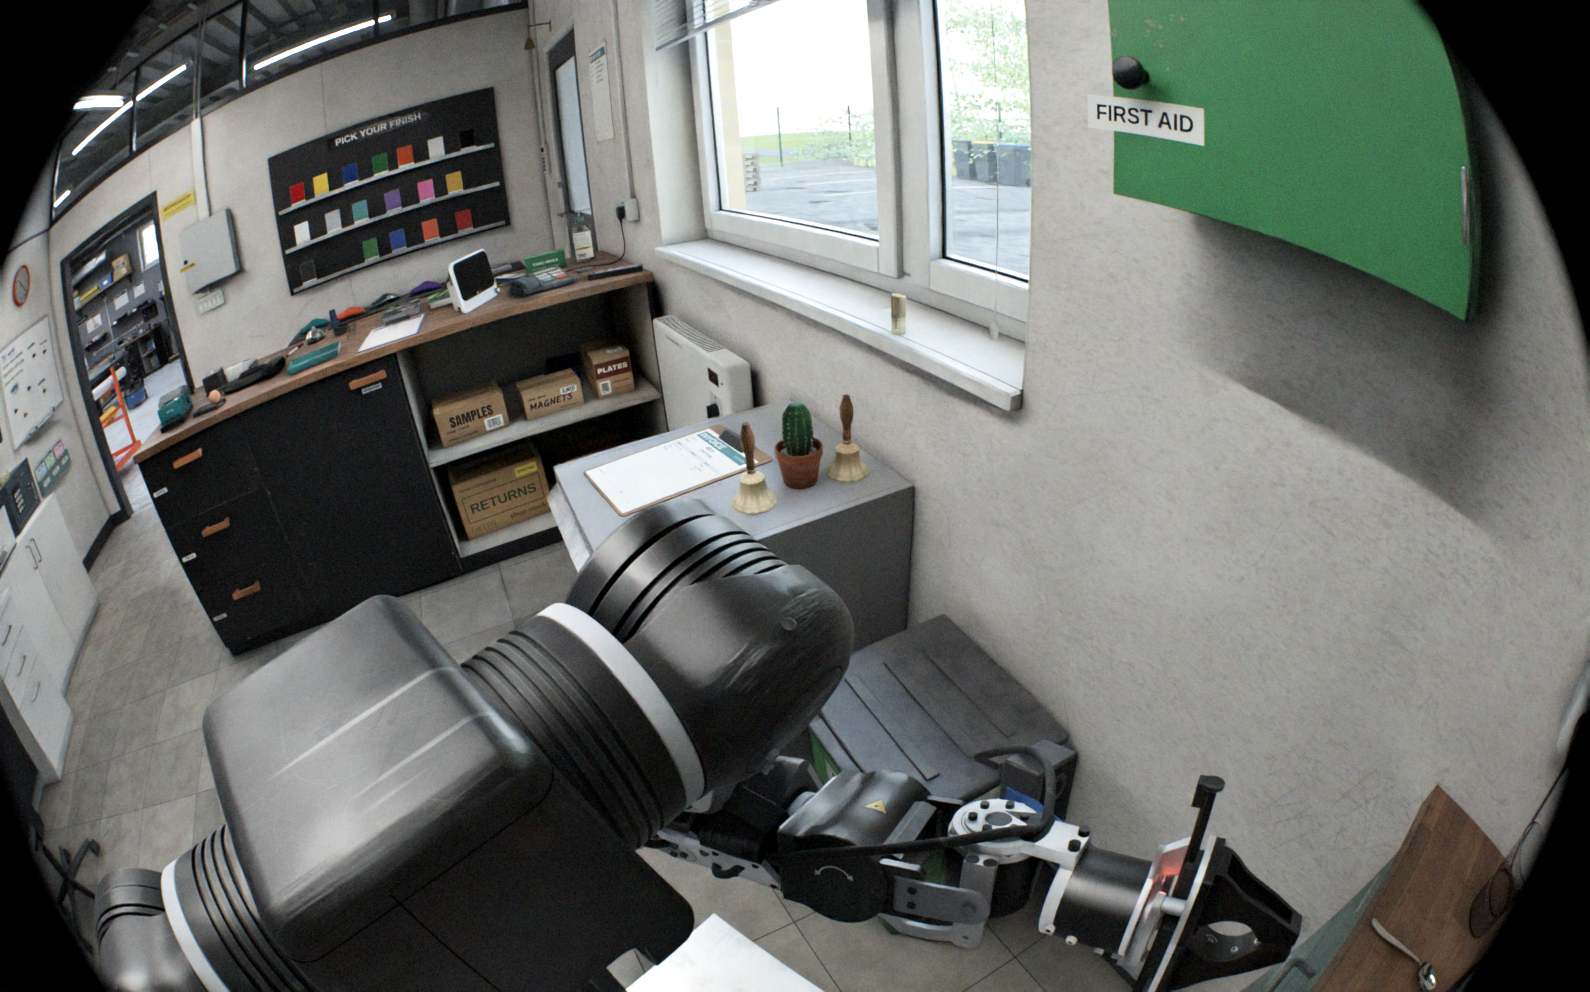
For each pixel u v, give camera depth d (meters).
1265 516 0.621
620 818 0.212
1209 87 0.375
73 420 2.520
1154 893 0.277
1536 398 0.254
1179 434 0.707
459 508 2.345
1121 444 0.798
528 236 3.965
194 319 2.955
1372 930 0.297
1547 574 0.266
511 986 0.175
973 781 0.920
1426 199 0.243
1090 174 0.681
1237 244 0.543
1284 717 0.640
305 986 0.127
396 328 1.988
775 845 0.391
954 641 1.172
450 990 0.153
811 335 1.449
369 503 2.040
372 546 2.110
